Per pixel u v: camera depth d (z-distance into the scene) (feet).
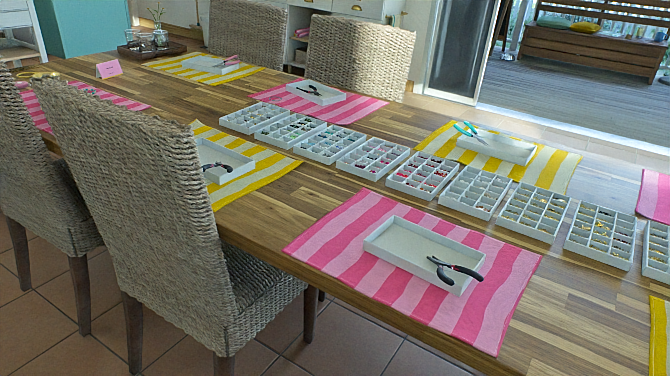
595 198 3.842
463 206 3.487
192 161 2.694
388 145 4.430
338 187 3.728
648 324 2.590
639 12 17.056
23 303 5.632
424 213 3.444
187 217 2.904
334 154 4.092
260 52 6.765
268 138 4.354
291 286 4.314
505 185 3.827
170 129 2.604
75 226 4.616
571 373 2.261
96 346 5.147
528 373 2.245
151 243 3.332
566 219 3.520
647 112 13.802
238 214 3.295
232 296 3.507
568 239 3.254
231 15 6.926
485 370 2.359
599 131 12.108
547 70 17.535
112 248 4.055
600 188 4.006
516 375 2.260
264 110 5.042
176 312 3.944
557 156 4.532
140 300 4.273
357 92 5.918
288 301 4.378
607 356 2.369
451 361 5.278
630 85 16.391
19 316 5.451
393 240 3.110
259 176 3.795
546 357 2.338
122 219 3.377
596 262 3.066
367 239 3.012
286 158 4.112
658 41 16.582
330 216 3.336
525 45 18.773
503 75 16.493
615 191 3.975
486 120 12.312
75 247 4.708
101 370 4.883
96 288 5.935
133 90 5.444
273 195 3.555
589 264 3.042
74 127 3.018
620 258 2.998
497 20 18.658
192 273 3.311
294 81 6.138
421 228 3.155
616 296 2.781
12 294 5.751
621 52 16.731
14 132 3.892
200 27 17.612
